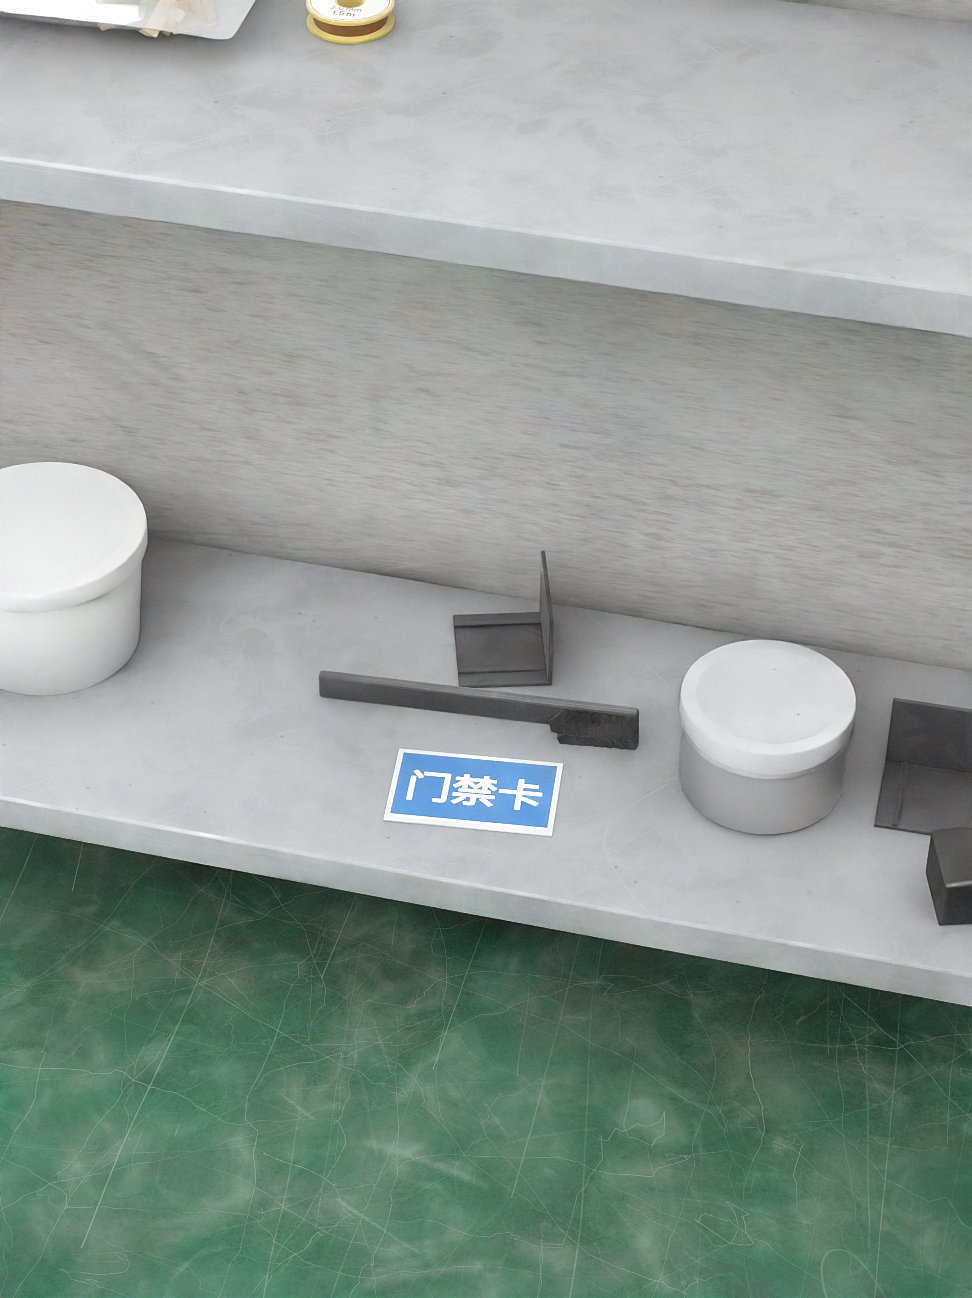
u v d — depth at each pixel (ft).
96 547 4.934
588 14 4.318
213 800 4.820
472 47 4.238
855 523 4.977
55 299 5.103
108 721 4.969
